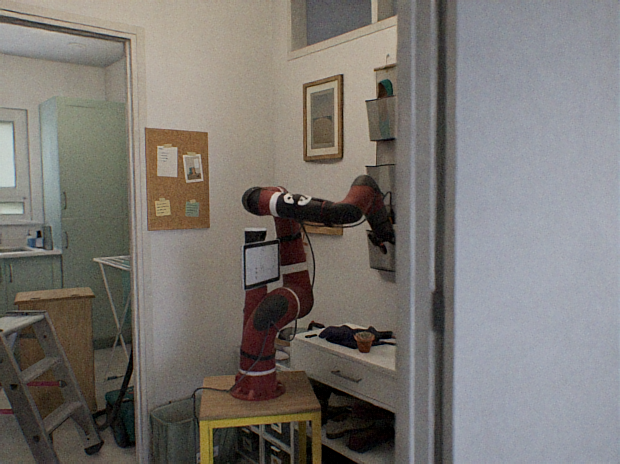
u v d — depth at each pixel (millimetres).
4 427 3204
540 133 1248
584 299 1341
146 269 2637
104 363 4413
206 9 2792
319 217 1804
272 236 3125
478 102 1166
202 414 1792
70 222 4565
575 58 1281
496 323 1224
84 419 2833
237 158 2951
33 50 4597
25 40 4300
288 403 1881
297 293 1997
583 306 1341
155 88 2637
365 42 2488
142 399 2661
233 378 2141
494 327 1222
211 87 2831
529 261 1256
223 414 1792
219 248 2905
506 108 1200
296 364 2396
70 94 5078
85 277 4671
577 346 1340
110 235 4793
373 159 2484
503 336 1235
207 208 2830
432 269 1226
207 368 2890
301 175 2910
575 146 1298
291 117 2955
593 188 1332
